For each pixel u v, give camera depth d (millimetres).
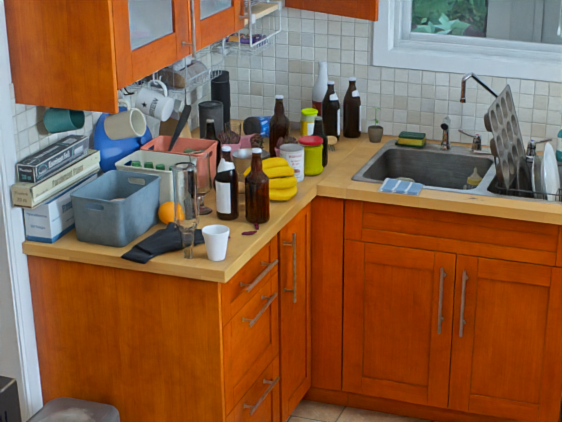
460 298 4013
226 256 3379
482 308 4011
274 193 3776
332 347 4242
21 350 3553
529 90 4289
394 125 4498
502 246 3894
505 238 3886
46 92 3291
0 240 3409
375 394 4266
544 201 3847
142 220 3507
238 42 4379
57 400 3556
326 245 4086
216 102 4218
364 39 4399
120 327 3490
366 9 4199
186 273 3322
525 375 4062
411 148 4363
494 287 3967
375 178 4234
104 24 3155
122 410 3611
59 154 3452
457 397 4169
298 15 4439
